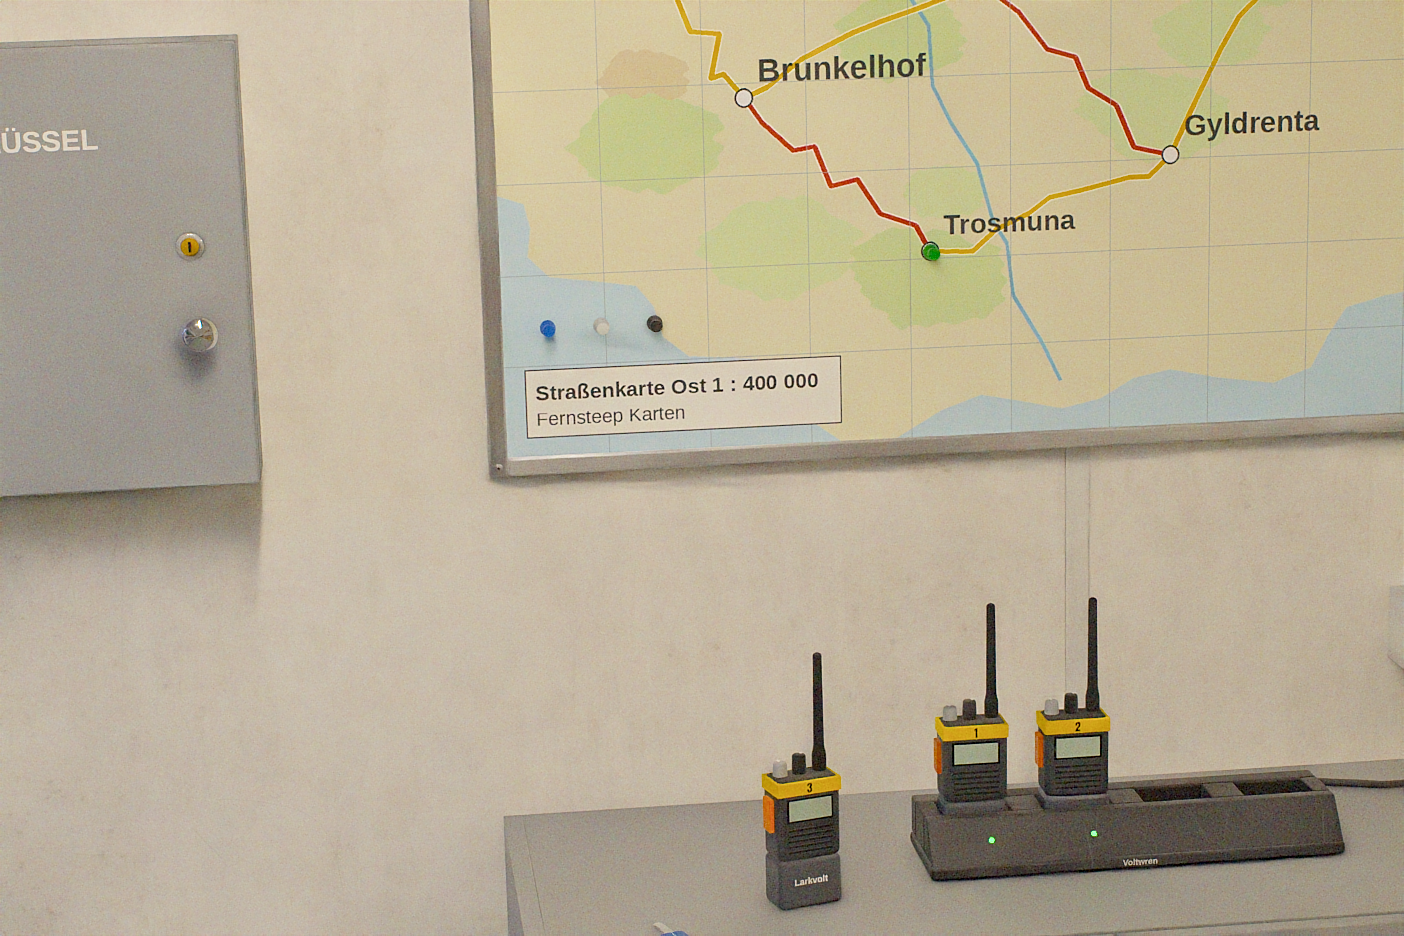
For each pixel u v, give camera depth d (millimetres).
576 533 2858
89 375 2684
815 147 2793
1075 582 2927
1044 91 2807
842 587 2902
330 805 2886
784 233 2806
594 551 2864
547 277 2788
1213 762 2987
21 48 2636
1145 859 2706
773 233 2805
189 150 2652
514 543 2853
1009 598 2924
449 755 2890
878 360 2843
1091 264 2848
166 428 2702
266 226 2761
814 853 2630
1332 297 2884
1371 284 2886
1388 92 2847
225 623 2836
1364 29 2832
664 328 2812
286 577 2834
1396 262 2884
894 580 2906
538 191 2770
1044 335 2858
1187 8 2807
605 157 2771
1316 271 2876
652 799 2924
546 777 2907
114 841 2868
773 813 2618
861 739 2937
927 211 2818
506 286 2785
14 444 2689
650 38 2753
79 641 2823
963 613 2922
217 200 2665
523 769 2902
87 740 2844
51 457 2696
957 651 2930
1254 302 2876
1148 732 2972
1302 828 2730
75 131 2637
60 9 2698
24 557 2800
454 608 2860
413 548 2842
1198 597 2948
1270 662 2971
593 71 2753
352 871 2903
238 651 2843
